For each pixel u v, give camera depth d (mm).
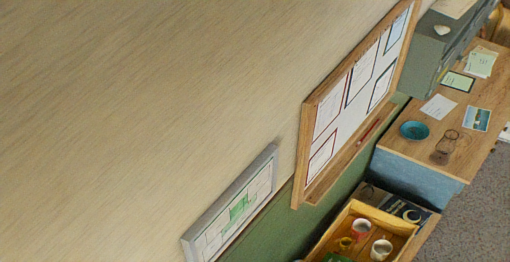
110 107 800
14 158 687
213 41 936
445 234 3199
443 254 3125
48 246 856
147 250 1178
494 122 2715
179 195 1161
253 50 1078
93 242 968
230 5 917
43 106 682
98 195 900
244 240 1738
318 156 1872
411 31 1955
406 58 2165
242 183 1374
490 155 3522
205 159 1171
